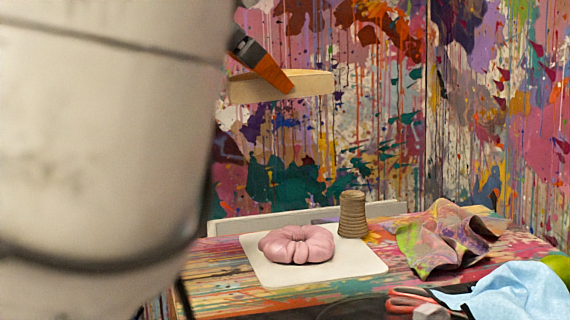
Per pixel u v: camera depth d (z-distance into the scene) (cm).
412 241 122.5
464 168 164.0
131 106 21.2
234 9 84.0
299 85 87.9
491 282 97.9
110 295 22.6
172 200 23.3
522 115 137.9
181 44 22.0
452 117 167.4
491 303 92.0
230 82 84.7
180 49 22.0
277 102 171.8
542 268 98.5
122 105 21.0
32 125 20.2
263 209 177.7
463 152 163.7
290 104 172.7
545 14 127.3
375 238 125.8
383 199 184.9
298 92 88.1
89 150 20.8
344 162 179.8
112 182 21.3
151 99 21.6
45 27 22.0
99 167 21.0
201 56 23.0
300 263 114.0
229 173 173.3
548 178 131.3
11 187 20.3
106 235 21.5
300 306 101.0
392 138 181.3
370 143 180.2
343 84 174.7
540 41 129.6
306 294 104.7
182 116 22.8
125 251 22.1
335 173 179.9
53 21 19.9
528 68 134.2
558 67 125.0
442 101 171.9
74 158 20.6
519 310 90.3
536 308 95.1
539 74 130.9
